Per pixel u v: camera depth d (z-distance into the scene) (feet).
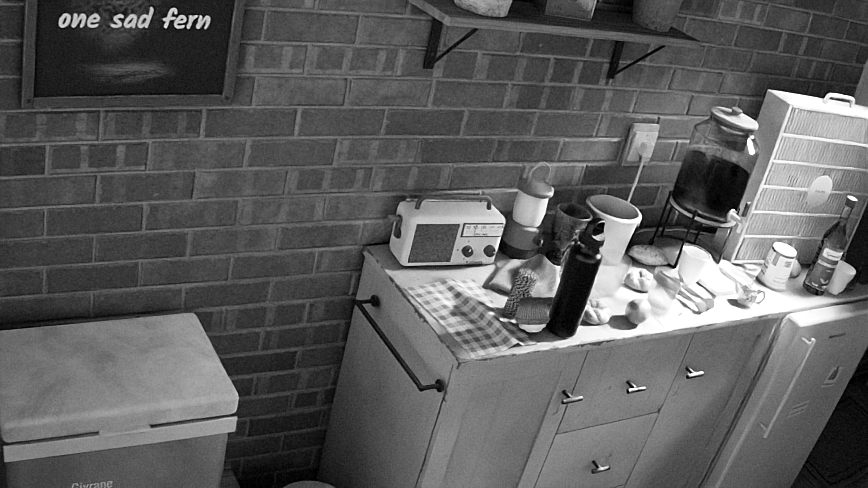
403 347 6.707
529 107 7.059
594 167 7.674
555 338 6.381
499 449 6.758
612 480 7.644
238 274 6.838
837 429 10.798
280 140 6.381
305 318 7.325
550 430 6.848
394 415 6.893
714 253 8.086
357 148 6.653
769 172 7.582
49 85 5.470
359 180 6.809
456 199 6.848
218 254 6.690
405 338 6.672
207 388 5.842
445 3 5.976
